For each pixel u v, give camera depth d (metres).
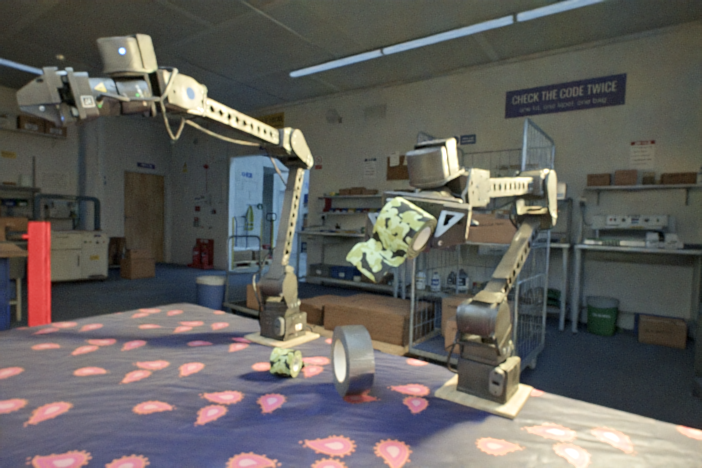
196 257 8.347
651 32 4.070
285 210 1.120
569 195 4.563
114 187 8.121
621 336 3.936
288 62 5.229
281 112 7.113
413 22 4.098
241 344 1.060
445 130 5.391
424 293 5.004
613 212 4.326
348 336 0.738
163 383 0.795
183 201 8.890
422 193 0.555
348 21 4.119
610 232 4.345
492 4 3.722
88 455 0.549
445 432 0.640
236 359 0.945
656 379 2.809
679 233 4.013
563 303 4.030
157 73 0.652
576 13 3.831
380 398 0.757
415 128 5.642
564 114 4.576
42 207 7.135
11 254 2.891
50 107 0.602
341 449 0.583
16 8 4.067
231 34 4.490
